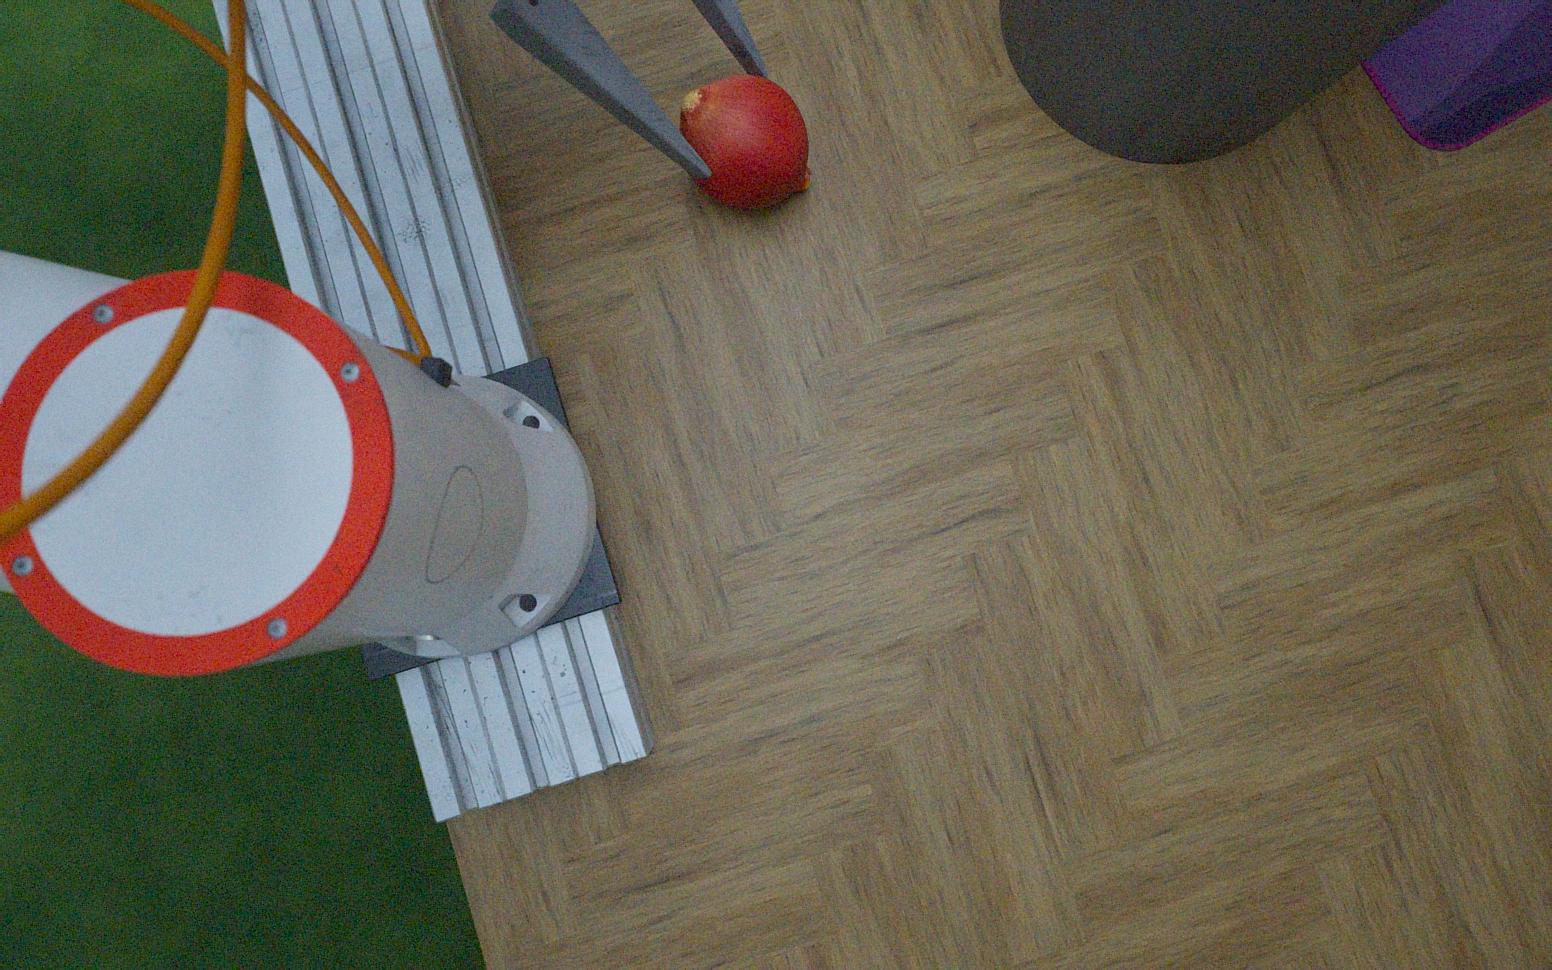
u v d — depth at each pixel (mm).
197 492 228
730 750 473
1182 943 462
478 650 410
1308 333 493
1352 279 496
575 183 504
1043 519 484
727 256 499
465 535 294
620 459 489
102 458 153
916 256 499
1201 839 467
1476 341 492
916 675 476
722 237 500
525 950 464
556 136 507
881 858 467
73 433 230
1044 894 465
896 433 489
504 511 333
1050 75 476
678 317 496
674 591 481
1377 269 496
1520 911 463
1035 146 504
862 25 512
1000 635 478
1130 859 466
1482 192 500
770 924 464
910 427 489
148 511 227
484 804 432
